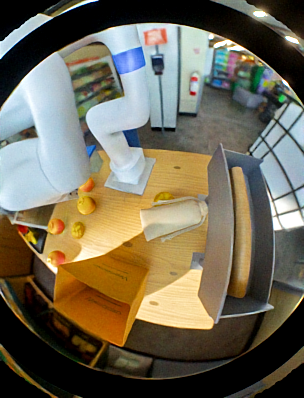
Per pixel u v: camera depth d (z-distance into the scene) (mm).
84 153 90
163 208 314
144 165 424
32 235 350
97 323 119
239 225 141
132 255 316
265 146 577
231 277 119
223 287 80
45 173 63
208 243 156
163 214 302
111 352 488
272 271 87
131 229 349
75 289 185
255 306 72
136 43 51
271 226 115
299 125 215
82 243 350
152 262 300
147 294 261
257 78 1777
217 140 1562
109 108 159
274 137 458
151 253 312
